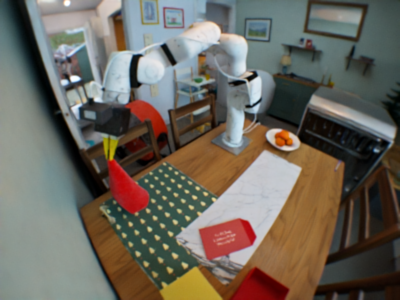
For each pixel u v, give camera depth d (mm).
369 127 798
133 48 1690
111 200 610
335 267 791
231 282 364
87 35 2755
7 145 248
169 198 630
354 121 876
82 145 946
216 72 3842
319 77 2141
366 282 251
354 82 1748
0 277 93
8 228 149
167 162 811
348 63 1701
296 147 823
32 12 444
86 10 2695
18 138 318
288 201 585
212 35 446
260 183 675
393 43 1143
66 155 963
